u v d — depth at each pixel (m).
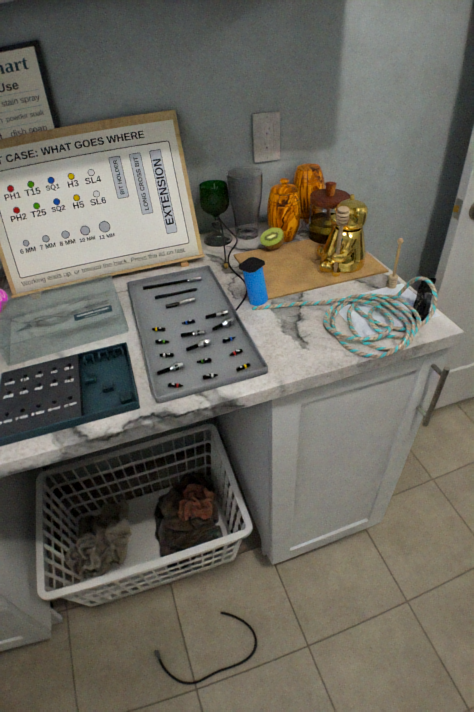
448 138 1.161
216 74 0.870
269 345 0.744
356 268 0.908
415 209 1.288
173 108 0.886
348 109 1.015
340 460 0.959
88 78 0.793
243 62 0.871
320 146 1.056
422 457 1.590
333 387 0.756
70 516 1.379
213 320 0.801
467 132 1.168
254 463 1.044
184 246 0.966
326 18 0.860
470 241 1.195
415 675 1.048
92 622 1.188
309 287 0.875
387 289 0.865
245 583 1.271
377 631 1.145
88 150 0.846
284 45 0.873
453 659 1.069
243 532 1.125
